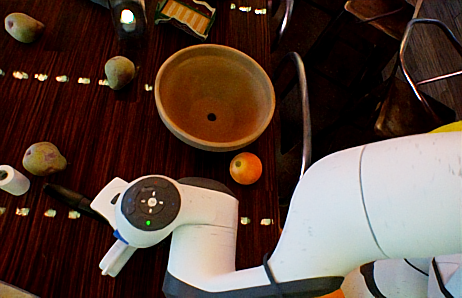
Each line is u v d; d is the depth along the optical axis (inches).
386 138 43.15
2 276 22.05
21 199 24.41
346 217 9.78
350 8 53.86
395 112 45.73
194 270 14.75
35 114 27.63
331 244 10.26
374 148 10.22
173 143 29.14
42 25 30.51
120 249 19.25
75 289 22.59
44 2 33.13
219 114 31.12
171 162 28.30
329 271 10.72
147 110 30.06
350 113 58.82
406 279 22.95
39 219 24.09
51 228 24.00
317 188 10.77
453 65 61.00
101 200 18.73
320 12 96.16
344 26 56.24
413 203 8.50
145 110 30.02
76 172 26.24
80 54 31.23
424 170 8.51
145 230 13.57
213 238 15.53
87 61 31.04
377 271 25.89
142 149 28.28
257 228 27.31
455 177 7.97
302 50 87.54
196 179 17.16
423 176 8.46
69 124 27.90
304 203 11.06
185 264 15.01
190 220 15.04
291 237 11.29
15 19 28.27
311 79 83.62
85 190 25.77
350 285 29.41
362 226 9.50
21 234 23.36
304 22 92.67
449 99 61.55
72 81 29.77
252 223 27.41
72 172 26.17
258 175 26.96
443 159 8.34
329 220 10.18
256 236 27.00
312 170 11.53
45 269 22.72
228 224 16.27
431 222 8.30
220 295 13.42
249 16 38.36
